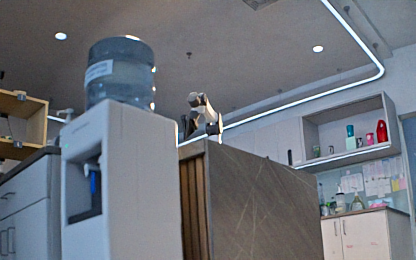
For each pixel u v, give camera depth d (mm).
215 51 4011
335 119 4751
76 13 2972
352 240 3712
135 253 1165
